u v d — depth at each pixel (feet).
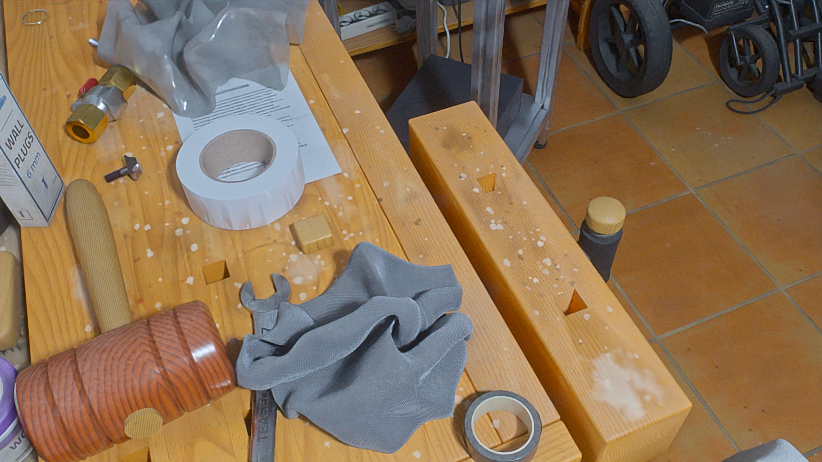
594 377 1.715
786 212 5.714
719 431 4.579
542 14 7.516
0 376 1.710
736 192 5.863
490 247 1.974
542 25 7.403
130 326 1.584
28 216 2.029
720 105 6.540
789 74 6.427
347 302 1.829
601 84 6.773
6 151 1.860
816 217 5.672
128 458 1.641
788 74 6.427
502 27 3.892
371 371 1.533
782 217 5.682
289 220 2.057
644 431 1.659
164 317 1.586
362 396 1.521
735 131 6.318
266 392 1.688
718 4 6.153
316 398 1.606
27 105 2.414
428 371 1.546
